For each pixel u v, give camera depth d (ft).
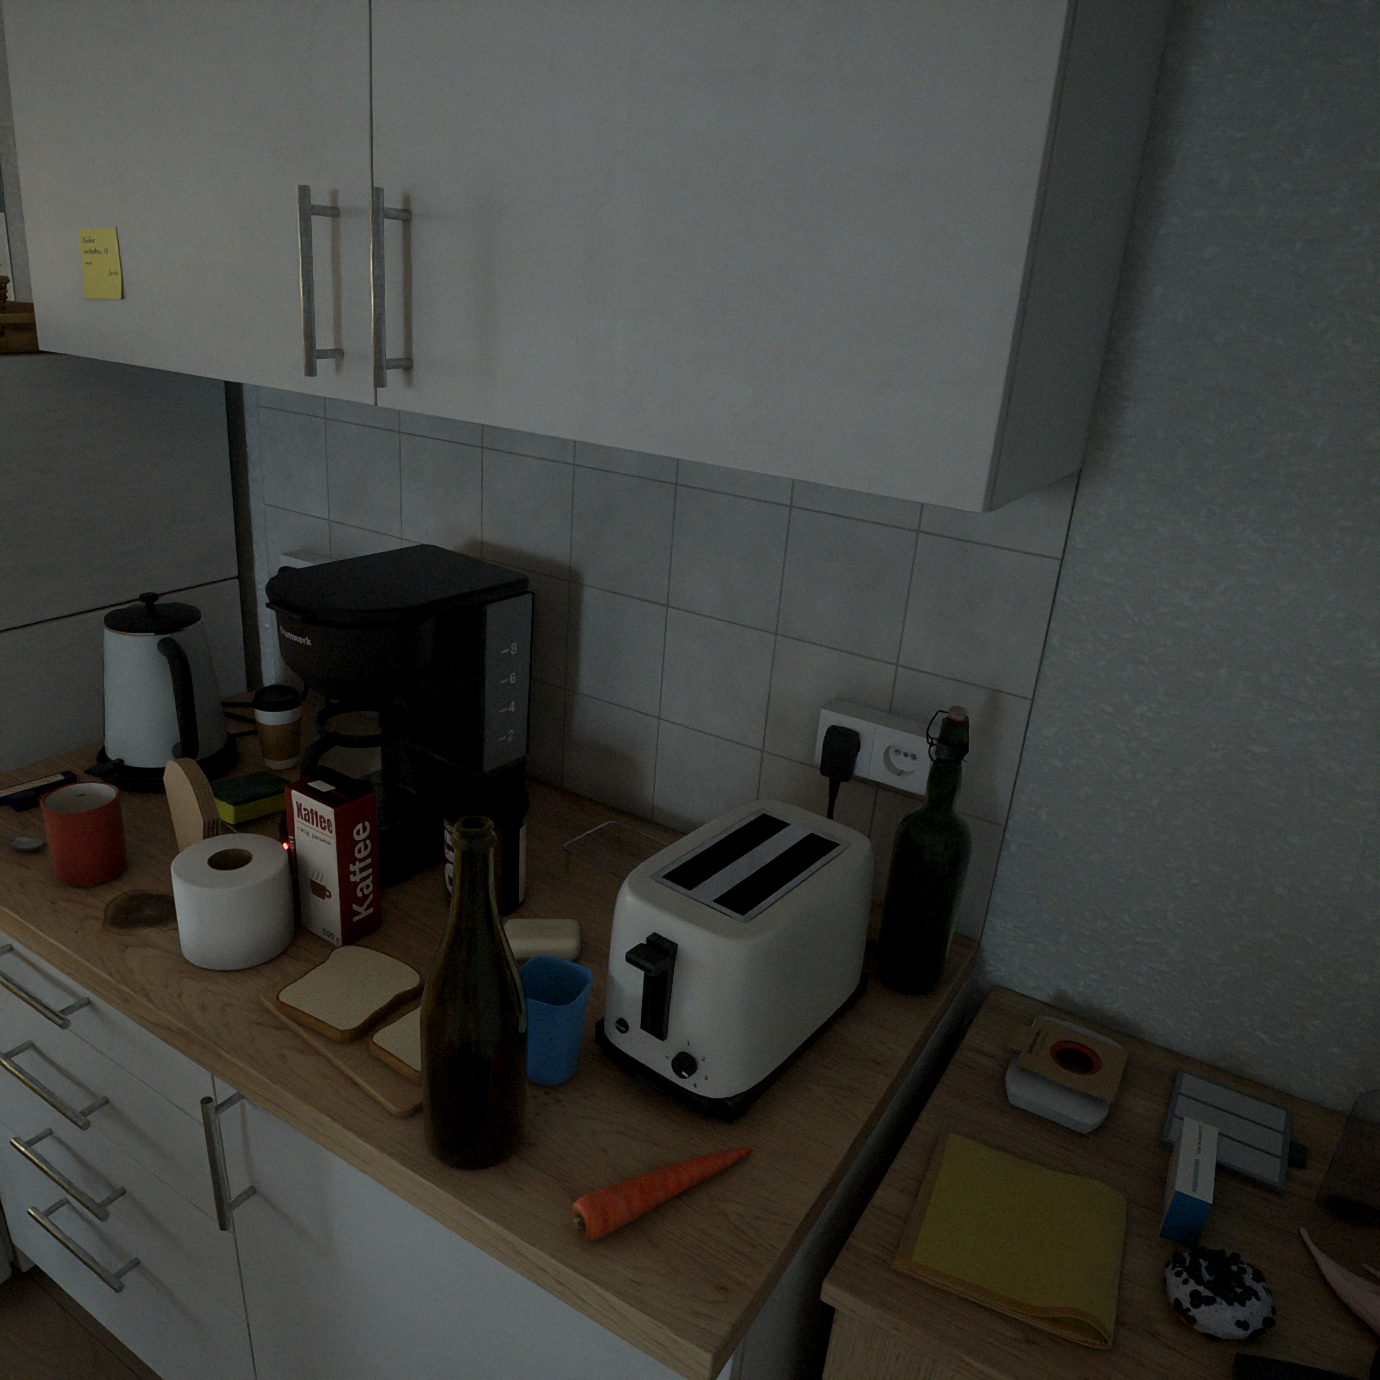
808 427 2.602
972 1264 2.764
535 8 2.655
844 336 2.490
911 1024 3.480
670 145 2.576
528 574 4.592
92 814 3.713
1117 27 2.400
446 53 2.829
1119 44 2.452
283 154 3.235
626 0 2.525
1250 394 3.022
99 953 3.465
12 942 4.009
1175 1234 2.903
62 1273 4.862
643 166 2.628
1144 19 2.605
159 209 3.603
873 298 2.428
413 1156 2.796
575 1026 3.010
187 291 3.644
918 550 3.654
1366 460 2.918
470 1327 3.066
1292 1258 2.882
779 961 2.912
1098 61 2.330
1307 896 3.329
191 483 5.116
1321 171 2.779
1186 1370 2.544
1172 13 2.848
